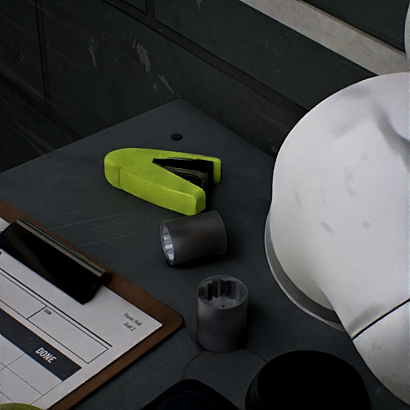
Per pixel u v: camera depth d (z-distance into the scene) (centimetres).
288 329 74.5
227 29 89.4
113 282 77.8
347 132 35.8
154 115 96.3
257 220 84.3
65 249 78.4
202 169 87.6
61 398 68.7
